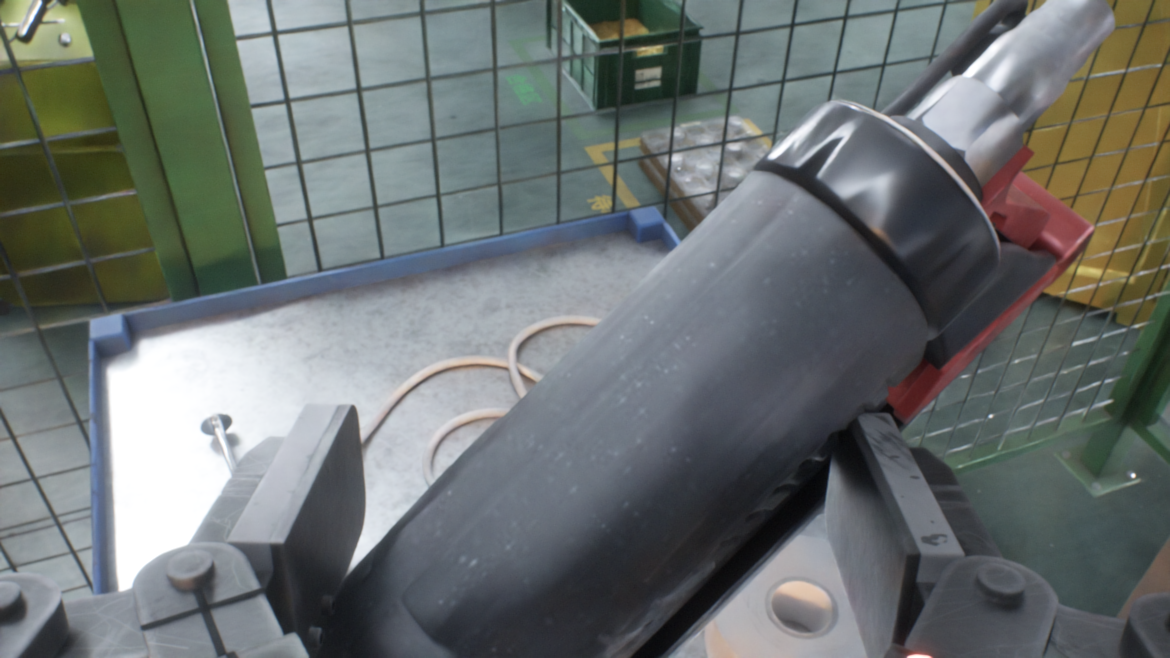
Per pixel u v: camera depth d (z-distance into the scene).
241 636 0.099
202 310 0.749
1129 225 2.054
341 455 0.140
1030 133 1.191
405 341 0.740
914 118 0.146
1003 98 0.140
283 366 0.717
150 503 0.621
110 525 0.607
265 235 0.890
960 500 0.132
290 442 0.135
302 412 0.143
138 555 0.592
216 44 0.768
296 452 0.133
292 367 0.716
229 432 0.667
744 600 0.536
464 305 0.773
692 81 2.834
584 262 0.817
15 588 0.102
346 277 0.778
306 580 0.124
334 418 0.141
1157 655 0.098
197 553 0.108
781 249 0.131
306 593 0.124
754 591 0.541
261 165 0.846
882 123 0.132
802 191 0.133
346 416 0.143
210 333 0.741
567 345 0.742
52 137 0.779
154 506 0.619
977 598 0.105
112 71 0.752
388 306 0.769
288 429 0.671
